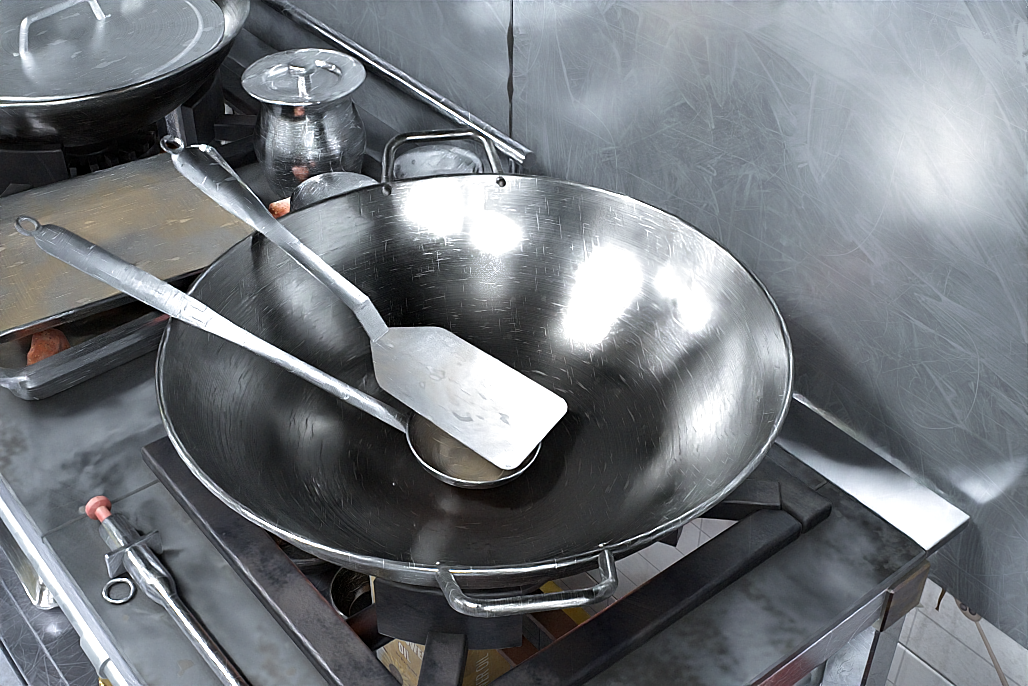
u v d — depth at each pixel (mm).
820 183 1019
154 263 1186
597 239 1107
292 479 955
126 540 957
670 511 895
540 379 1082
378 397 1060
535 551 919
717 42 1049
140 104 1325
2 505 1255
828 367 1095
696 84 1088
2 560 1741
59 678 1587
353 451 1012
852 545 992
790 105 1012
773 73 1013
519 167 1271
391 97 1508
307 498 944
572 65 1212
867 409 1077
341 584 1672
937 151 917
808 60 979
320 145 1328
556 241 1120
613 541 898
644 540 780
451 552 922
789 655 910
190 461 830
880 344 1036
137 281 948
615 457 1004
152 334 1147
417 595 874
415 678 1482
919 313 990
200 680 887
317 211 1081
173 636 917
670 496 923
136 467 1054
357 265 1100
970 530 1036
